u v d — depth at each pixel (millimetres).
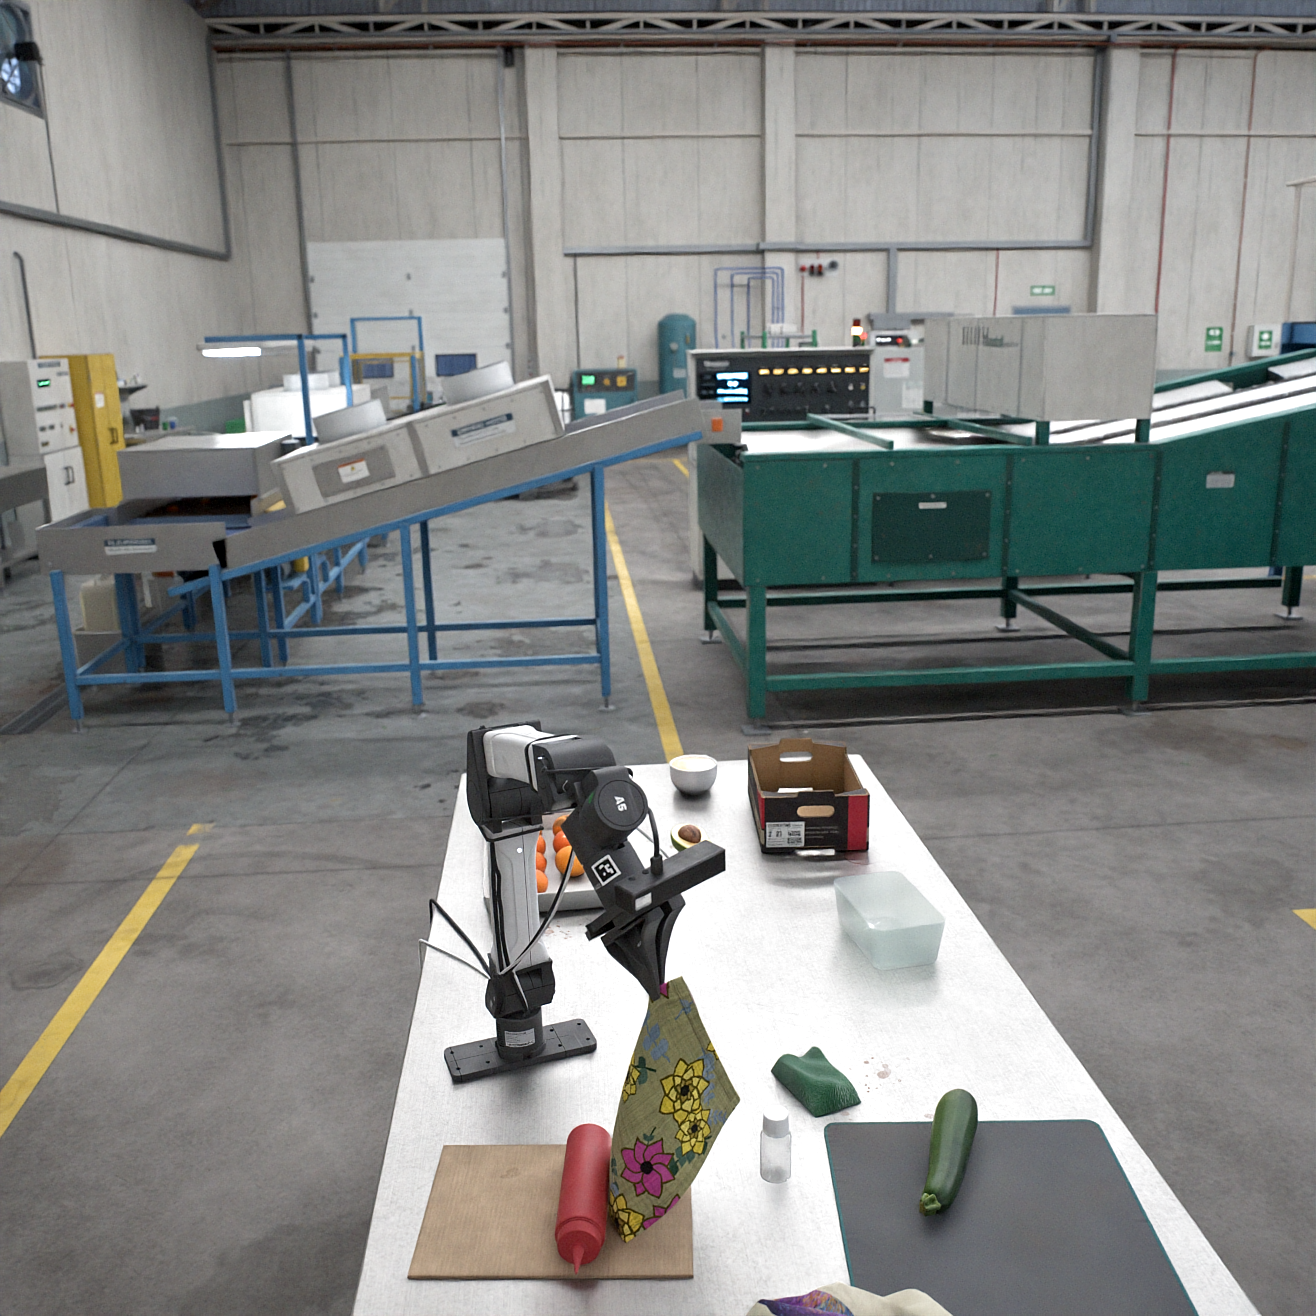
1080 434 6457
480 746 1479
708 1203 1339
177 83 15546
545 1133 1464
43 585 9436
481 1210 1330
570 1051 1619
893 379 8886
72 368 11075
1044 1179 1358
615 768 1218
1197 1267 1224
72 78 12048
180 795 4990
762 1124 1472
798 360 8564
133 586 6602
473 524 11932
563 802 1271
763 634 5478
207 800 4930
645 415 5707
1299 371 6922
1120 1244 1256
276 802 4894
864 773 2625
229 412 17554
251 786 5075
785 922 1975
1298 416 5415
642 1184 1265
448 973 1840
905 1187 1352
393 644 7364
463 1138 1458
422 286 18447
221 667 5794
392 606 8400
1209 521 5509
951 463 5346
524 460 5716
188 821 4717
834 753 2479
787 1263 1248
